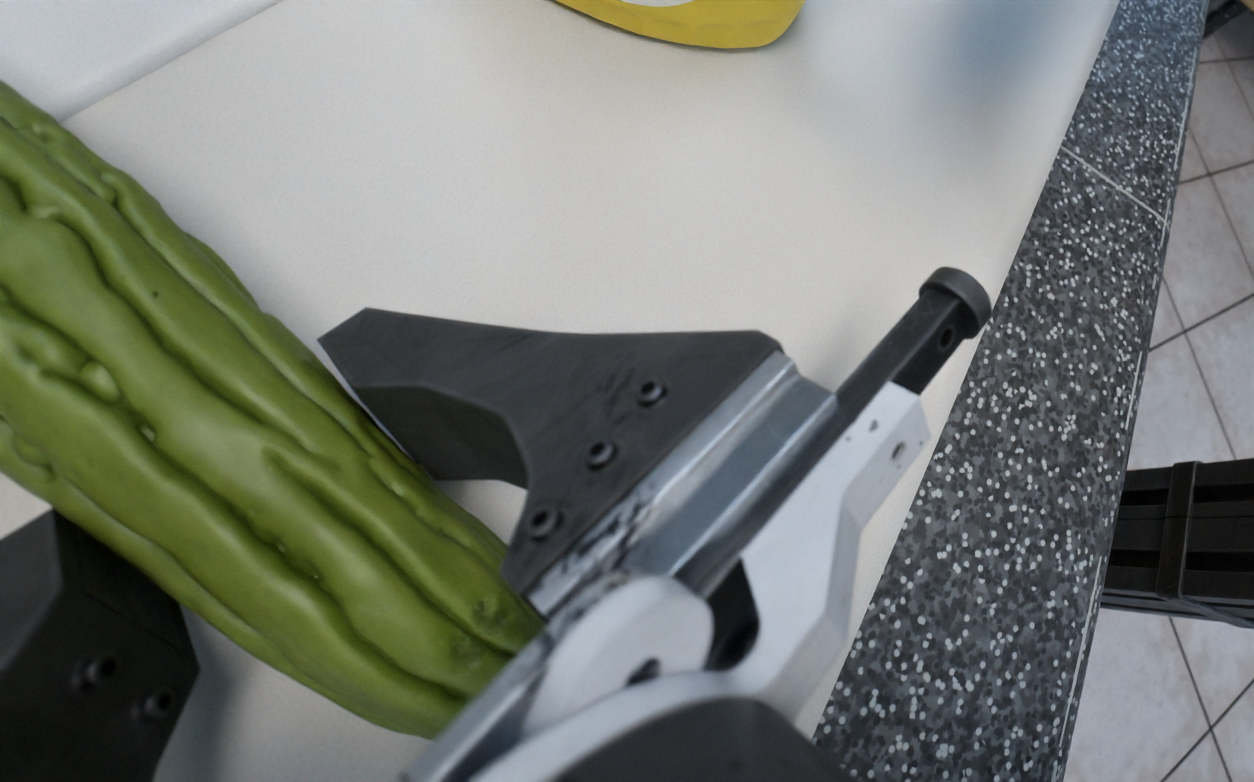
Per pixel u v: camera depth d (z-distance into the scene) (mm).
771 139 204
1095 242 268
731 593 82
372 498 99
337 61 148
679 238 177
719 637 81
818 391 97
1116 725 1009
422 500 106
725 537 83
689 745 55
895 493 179
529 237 157
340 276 133
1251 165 1888
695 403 94
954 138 243
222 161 128
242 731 96
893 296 204
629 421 92
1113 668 1050
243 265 124
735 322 175
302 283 128
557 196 164
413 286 140
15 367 79
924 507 188
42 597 71
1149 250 283
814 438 94
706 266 178
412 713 93
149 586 88
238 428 91
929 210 224
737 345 102
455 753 50
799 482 91
